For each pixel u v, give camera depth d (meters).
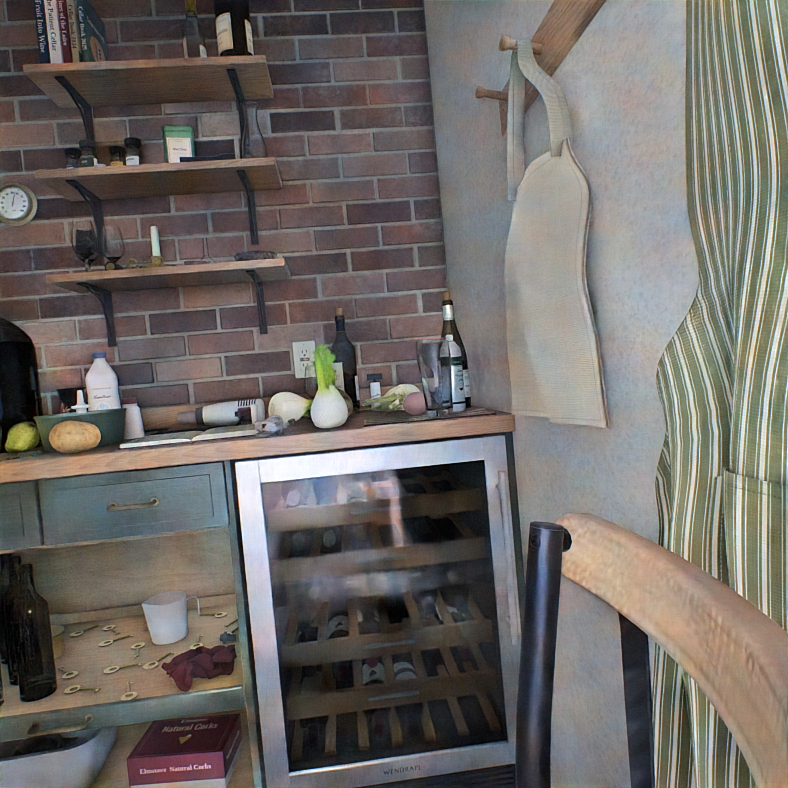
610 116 0.776
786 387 0.450
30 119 1.795
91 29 1.675
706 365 0.561
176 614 1.590
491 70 1.263
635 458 0.794
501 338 1.374
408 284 1.914
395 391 1.717
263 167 1.666
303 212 1.877
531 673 0.480
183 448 1.255
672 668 0.637
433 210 1.915
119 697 1.325
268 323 1.875
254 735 1.315
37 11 1.616
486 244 1.427
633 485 0.806
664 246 0.680
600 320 0.859
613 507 0.873
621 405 0.819
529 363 1.026
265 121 1.860
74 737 1.584
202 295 1.854
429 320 1.923
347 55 1.876
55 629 1.613
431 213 1.915
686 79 0.555
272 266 1.661
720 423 0.543
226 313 1.862
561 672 1.171
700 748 0.560
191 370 1.856
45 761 1.338
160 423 1.836
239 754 1.466
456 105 1.596
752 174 0.475
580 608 1.040
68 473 1.235
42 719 1.256
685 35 0.608
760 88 0.455
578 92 0.862
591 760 1.054
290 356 1.888
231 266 1.650
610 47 0.760
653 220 0.698
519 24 1.073
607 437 0.872
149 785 1.350
